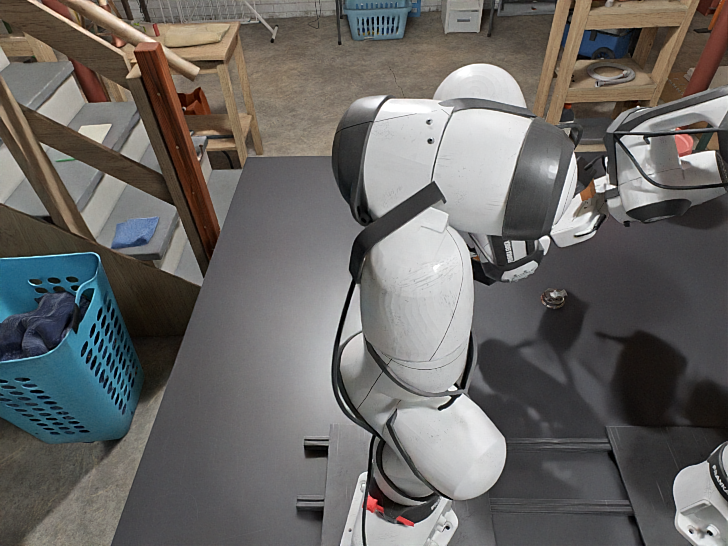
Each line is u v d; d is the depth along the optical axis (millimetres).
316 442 959
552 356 1102
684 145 1361
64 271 1607
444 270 397
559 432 977
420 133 405
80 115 2224
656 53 3856
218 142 2631
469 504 863
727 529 764
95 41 1298
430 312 410
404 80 3680
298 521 878
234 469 948
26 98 1922
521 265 736
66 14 2121
